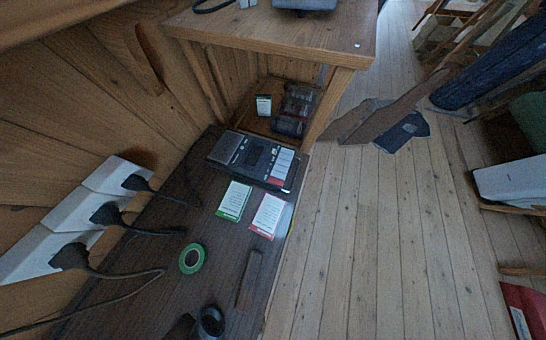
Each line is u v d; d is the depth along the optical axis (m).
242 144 0.386
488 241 0.823
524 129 0.886
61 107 0.194
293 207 0.358
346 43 0.206
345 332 0.660
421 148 1.146
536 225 0.858
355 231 0.865
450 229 0.857
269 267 0.299
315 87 0.693
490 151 1.118
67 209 0.216
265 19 0.259
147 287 0.287
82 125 0.218
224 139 0.395
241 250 0.315
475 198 0.944
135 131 0.291
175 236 0.332
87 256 0.221
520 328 0.637
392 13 2.586
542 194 0.694
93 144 0.237
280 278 0.761
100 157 0.251
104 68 0.220
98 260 0.309
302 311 0.697
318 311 0.696
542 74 0.952
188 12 0.287
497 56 1.007
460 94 1.216
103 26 0.176
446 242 0.825
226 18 0.266
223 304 0.272
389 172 1.050
